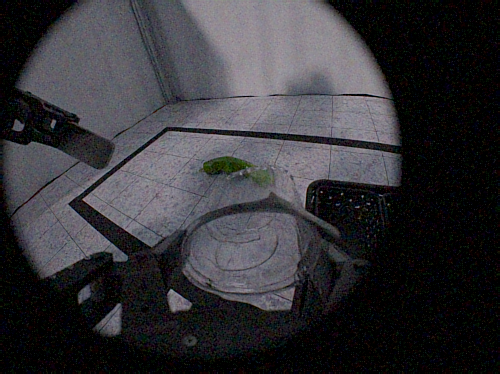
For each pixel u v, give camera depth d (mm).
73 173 643
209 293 225
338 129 442
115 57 783
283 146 446
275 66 691
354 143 382
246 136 532
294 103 637
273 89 749
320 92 649
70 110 672
